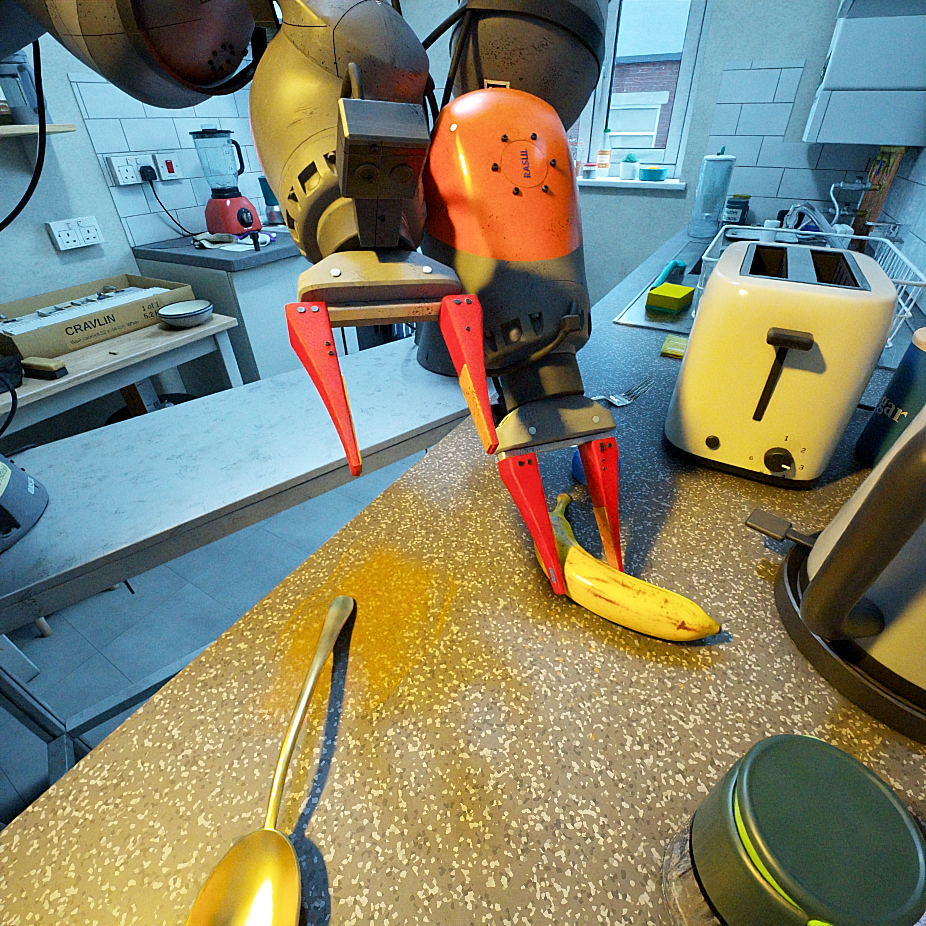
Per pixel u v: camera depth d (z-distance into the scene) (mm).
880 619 264
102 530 597
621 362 722
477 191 312
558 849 229
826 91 1227
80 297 1567
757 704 286
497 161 308
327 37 273
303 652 324
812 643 301
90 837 233
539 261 315
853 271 426
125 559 582
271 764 264
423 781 256
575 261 330
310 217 292
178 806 246
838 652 297
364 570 385
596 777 255
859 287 381
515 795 249
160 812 244
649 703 289
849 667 280
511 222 312
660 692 294
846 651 290
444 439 548
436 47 2072
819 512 430
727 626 333
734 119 1678
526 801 247
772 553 390
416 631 336
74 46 333
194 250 1597
